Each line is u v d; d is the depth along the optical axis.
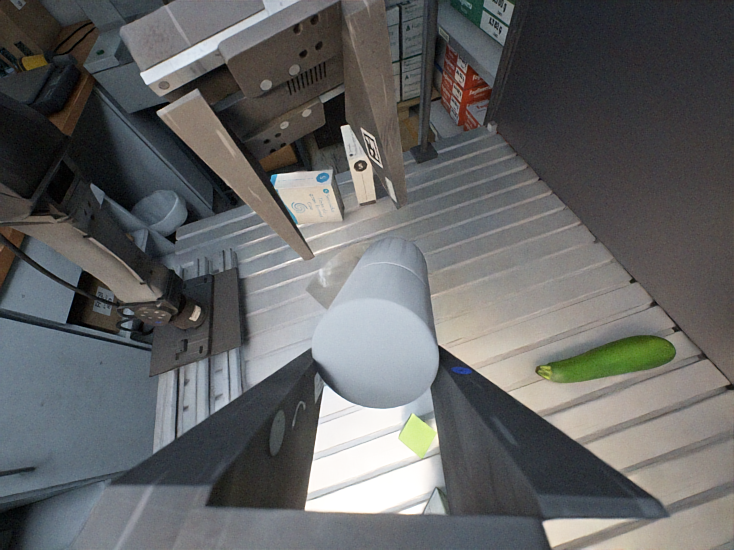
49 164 0.233
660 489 0.361
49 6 1.425
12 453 0.589
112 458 0.776
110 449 0.778
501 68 0.611
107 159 1.390
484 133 0.729
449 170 0.684
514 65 0.597
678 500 0.353
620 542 0.343
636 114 0.407
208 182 1.891
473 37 0.876
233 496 0.050
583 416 0.409
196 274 0.604
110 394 0.825
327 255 0.614
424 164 0.706
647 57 0.372
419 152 0.713
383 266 0.144
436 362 0.106
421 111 1.344
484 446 0.062
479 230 0.589
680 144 0.369
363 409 0.456
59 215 0.247
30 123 0.222
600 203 0.509
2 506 0.622
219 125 0.112
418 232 0.609
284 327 0.547
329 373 0.115
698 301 0.409
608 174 0.477
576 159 0.527
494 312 0.501
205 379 0.491
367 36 0.114
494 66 0.785
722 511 0.343
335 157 2.022
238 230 0.690
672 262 0.425
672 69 0.352
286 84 0.130
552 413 0.418
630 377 0.424
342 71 0.143
